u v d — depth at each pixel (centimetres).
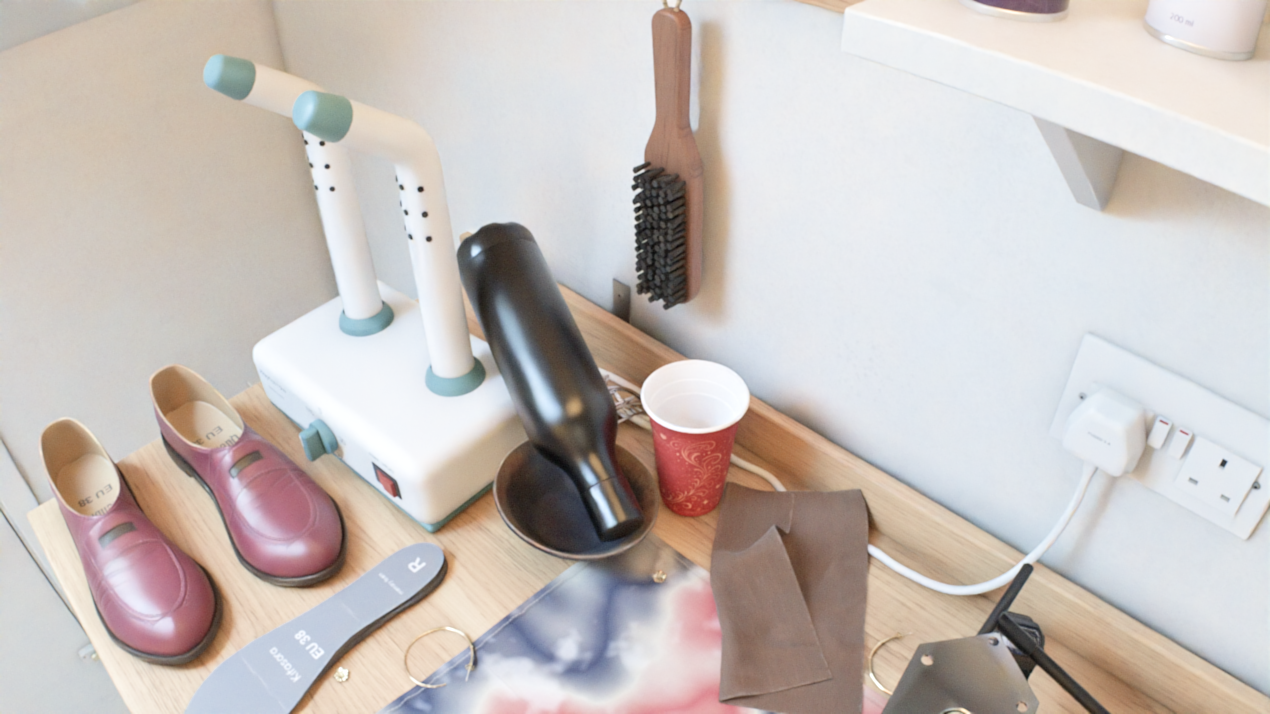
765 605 64.1
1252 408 46.0
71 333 109.3
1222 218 42.9
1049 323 53.9
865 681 59.6
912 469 68.4
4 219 96.4
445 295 66.5
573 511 70.3
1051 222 50.6
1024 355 56.3
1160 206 45.2
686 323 80.2
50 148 97.3
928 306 60.2
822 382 71.3
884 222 59.6
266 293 130.2
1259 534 48.8
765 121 62.8
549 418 64.1
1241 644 52.8
